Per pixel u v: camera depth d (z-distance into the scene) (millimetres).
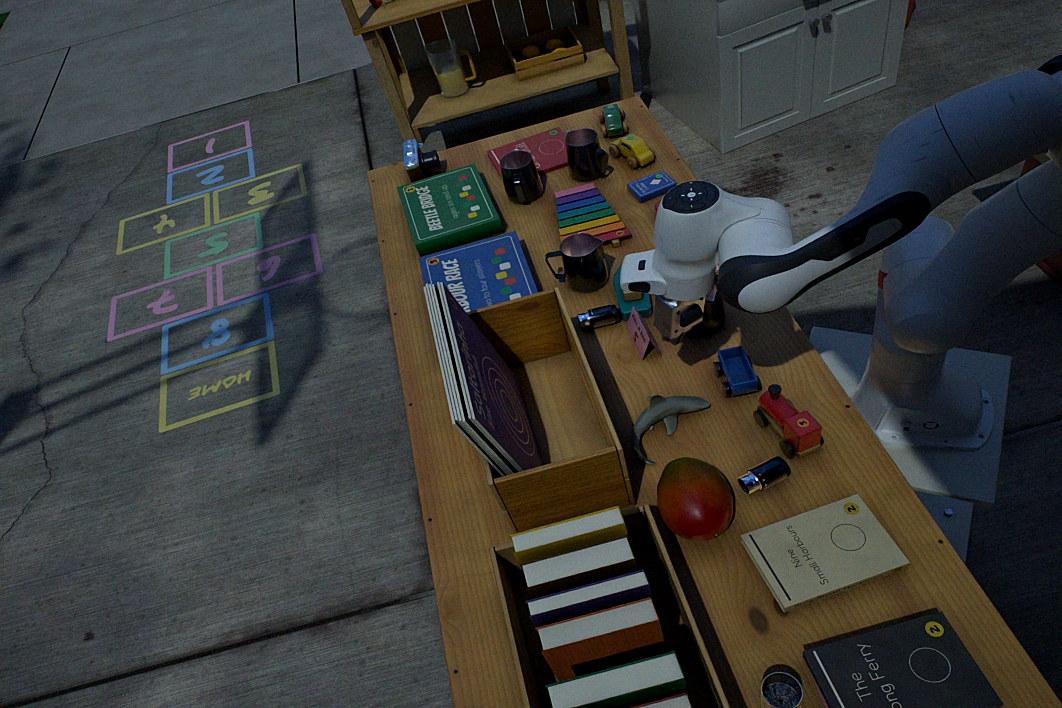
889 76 3126
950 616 1099
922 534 1185
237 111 4140
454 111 3037
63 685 2101
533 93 3023
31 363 3052
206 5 5264
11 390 2966
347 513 2295
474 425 1133
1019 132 858
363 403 2573
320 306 2944
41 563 2390
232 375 2785
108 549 2376
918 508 1213
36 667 2154
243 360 2826
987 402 1392
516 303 1425
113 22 5390
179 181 3768
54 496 2563
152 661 2098
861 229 932
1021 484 1961
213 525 2360
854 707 1011
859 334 1551
